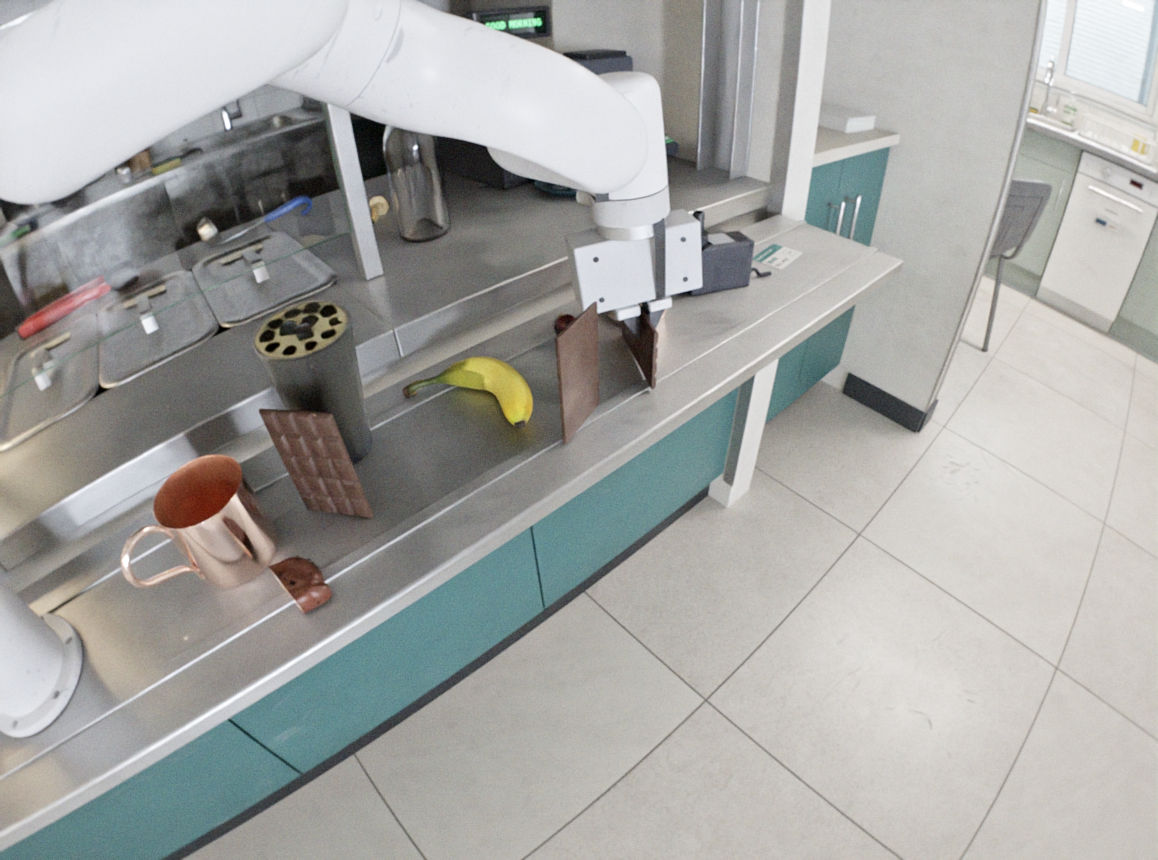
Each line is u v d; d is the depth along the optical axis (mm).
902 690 1136
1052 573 1316
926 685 1136
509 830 970
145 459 491
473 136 336
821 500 1587
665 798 1012
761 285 799
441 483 525
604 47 1119
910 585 1347
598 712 1161
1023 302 2500
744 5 797
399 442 570
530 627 1305
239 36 187
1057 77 2256
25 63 132
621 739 1112
